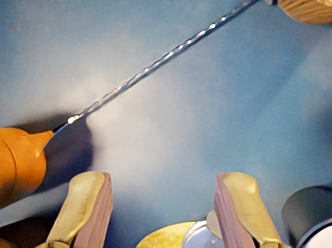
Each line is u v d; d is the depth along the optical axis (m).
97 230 0.095
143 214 0.331
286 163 0.302
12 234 0.285
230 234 0.095
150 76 0.317
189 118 0.314
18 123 0.346
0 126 0.350
